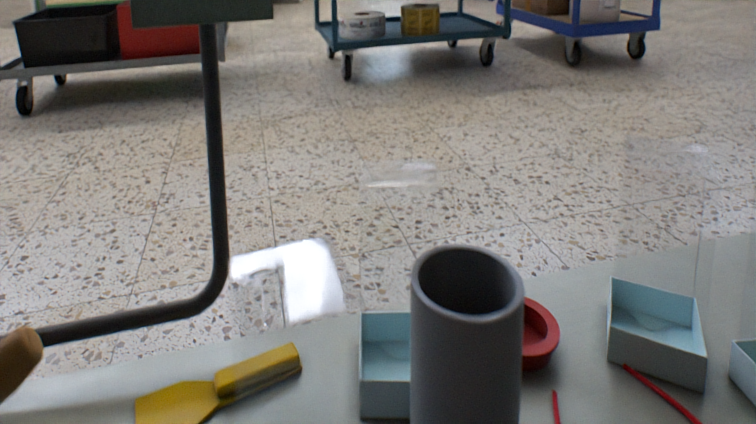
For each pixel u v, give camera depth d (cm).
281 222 122.2
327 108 199.0
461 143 163.3
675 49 271.9
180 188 140.1
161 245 114.7
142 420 46.8
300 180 142.4
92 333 51.5
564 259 105.6
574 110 188.7
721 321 56.7
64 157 162.2
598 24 237.9
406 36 245.9
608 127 172.2
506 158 151.8
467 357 34.8
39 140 176.5
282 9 453.3
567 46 246.9
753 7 389.4
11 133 183.7
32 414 48.2
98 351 85.9
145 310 52.8
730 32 307.8
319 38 327.6
